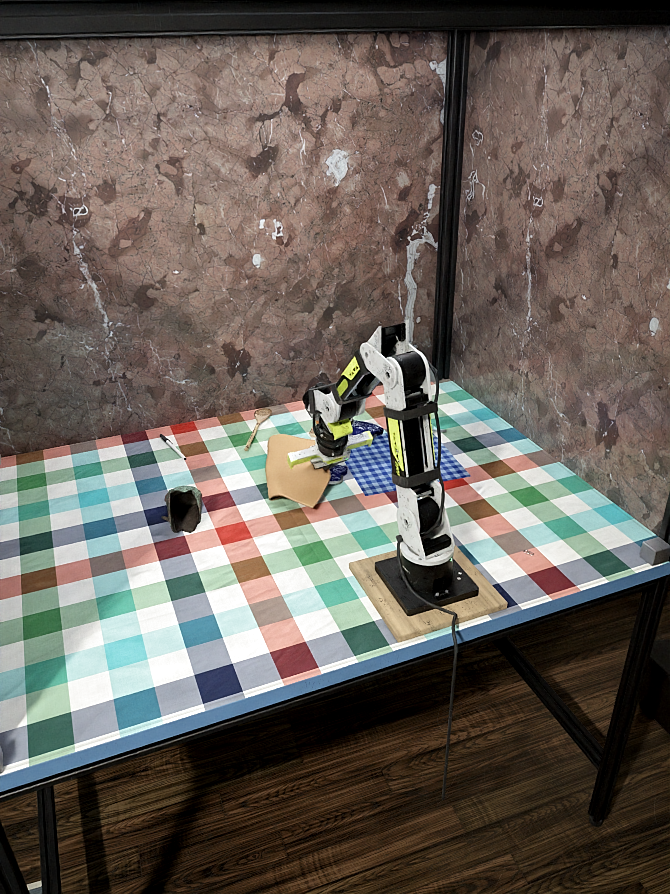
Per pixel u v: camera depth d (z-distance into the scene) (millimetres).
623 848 1771
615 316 1454
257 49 1591
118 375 1805
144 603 1317
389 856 1766
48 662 1196
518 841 1793
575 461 1667
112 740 1062
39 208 1571
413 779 1948
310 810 1875
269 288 1852
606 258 1445
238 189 1712
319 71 1661
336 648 1213
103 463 1754
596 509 1551
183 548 1457
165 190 1651
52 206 1578
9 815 1874
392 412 1206
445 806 1878
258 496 1617
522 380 1800
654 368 1384
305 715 2138
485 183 1779
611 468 1556
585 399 1591
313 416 1457
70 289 1670
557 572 1374
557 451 1724
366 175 1814
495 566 1392
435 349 2112
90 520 1547
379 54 1693
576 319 1566
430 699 2182
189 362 1860
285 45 1609
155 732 1086
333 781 1947
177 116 1592
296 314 1912
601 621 2457
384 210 1874
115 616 1289
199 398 1916
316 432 1467
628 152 1337
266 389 1979
